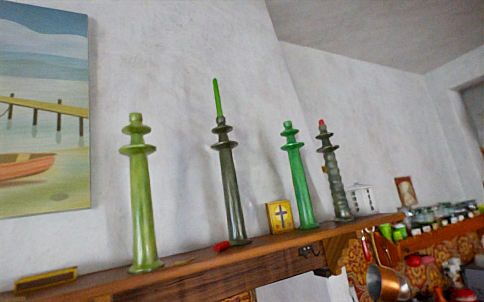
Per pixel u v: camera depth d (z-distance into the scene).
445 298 2.070
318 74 2.158
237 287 0.781
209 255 0.631
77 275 0.638
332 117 2.090
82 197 0.693
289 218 0.889
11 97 0.721
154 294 0.686
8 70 0.746
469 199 2.594
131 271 0.550
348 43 2.197
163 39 1.070
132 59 0.970
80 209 0.698
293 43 2.116
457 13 1.976
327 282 0.940
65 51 0.839
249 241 0.733
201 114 0.995
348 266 1.742
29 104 0.732
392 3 1.802
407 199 2.196
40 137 0.710
